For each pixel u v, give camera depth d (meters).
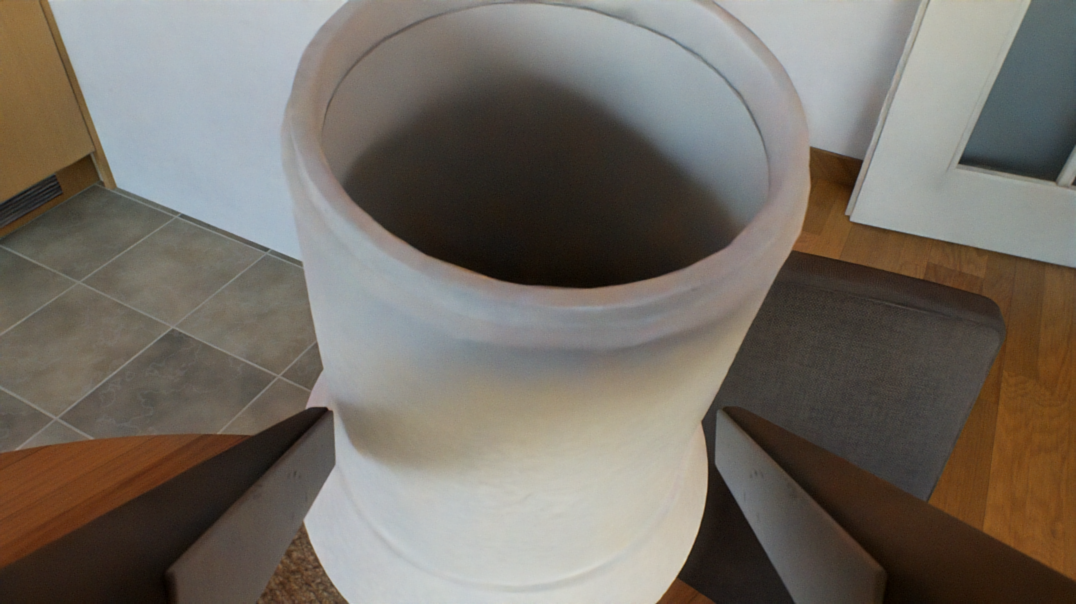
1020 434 1.637
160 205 2.147
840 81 2.150
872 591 0.090
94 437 1.572
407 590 0.193
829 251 2.072
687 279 0.109
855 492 0.112
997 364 1.784
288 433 0.143
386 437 0.148
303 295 1.895
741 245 0.113
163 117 1.914
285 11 1.527
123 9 1.752
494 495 0.150
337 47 0.133
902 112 1.936
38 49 1.876
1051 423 1.661
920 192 2.047
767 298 0.650
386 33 0.146
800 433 0.694
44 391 1.656
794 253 0.663
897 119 1.951
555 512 0.157
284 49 1.588
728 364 0.146
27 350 1.741
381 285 0.111
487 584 0.188
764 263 0.119
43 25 1.867
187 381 1.686
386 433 0.147
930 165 1.995
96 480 0.600
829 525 0.103
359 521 0.195
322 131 0.133
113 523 0.101
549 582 0.190
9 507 0.581
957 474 1.559
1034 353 1.813
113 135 2.064
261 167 1.846
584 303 0.105
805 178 0.122
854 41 2.074
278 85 1.657
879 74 2.092
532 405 0.122
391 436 0.146
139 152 2.053
